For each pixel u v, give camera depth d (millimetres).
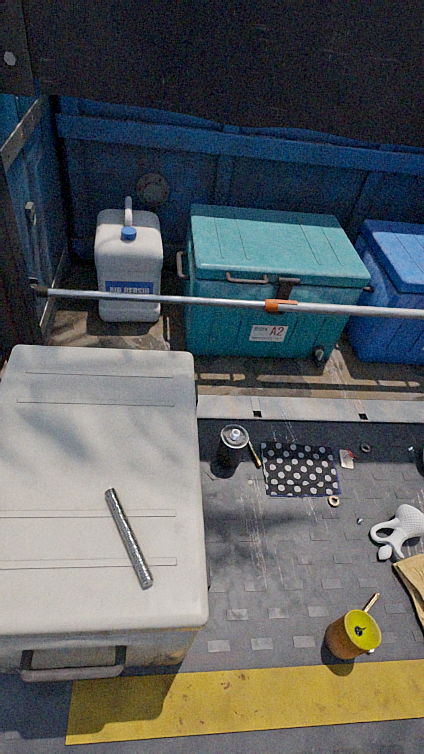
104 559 644
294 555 1072
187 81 800
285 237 1423
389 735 846
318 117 865
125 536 657
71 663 784
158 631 616
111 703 822
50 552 643
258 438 1309
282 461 1249
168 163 1544
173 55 769
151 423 831
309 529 1125
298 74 809
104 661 790
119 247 1368
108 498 697
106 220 1457
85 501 705
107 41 746
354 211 1713
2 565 621
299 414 1396
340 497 1201
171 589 628
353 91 833
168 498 727
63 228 1657
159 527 690
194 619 607
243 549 1067
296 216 1541
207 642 918
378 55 791
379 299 1475
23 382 862
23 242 1158
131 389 884
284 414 1388
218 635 929
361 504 1195
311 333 1488
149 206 1662
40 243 1331
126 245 1373
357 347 1619
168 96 815
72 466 746
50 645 646
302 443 1317
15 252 988
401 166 1579
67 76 783
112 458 767
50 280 1478
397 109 859
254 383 1468
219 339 1475
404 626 989
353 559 1083
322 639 949
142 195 1615
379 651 946
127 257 1386
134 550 642
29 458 747
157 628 603
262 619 962
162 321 1636
